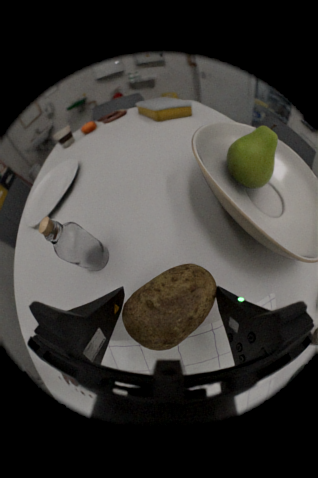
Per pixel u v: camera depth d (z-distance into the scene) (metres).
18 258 0.214
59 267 0.185
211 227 0.175
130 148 0.261
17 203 0.967
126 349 0.134
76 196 0.232
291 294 0.123
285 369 0.065
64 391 0.084
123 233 0.188
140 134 0.284
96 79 0.592
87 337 0.062
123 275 0.169
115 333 0.144
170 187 0.204
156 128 0.288
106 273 0.172
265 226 0.138
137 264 0.171
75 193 0.236
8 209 0.798
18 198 0.979
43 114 0.688
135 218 0.194
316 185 0.097
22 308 0.166
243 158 0.117
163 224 0.185
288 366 0.066
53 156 0.371
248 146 0.106
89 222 0.204
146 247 0.177
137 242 0.181
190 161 0.221
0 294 0.435
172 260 0.168
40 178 0.321
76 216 0.213
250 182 0.136
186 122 0.291
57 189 0.249
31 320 0.155
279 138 0.345
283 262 0.142
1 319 0.319
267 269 0.145
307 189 0.122
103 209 0.208
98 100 1.008
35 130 0.820
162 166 0.224
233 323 0.078
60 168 0.278
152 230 0.184
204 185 0.199
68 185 0.225
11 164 0.860
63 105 0.778
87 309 0.074
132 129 0.305
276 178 0.167
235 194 0.158
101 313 0.081
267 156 0.099
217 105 1.217
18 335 0.430
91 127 0.343
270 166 0.107
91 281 0.171
